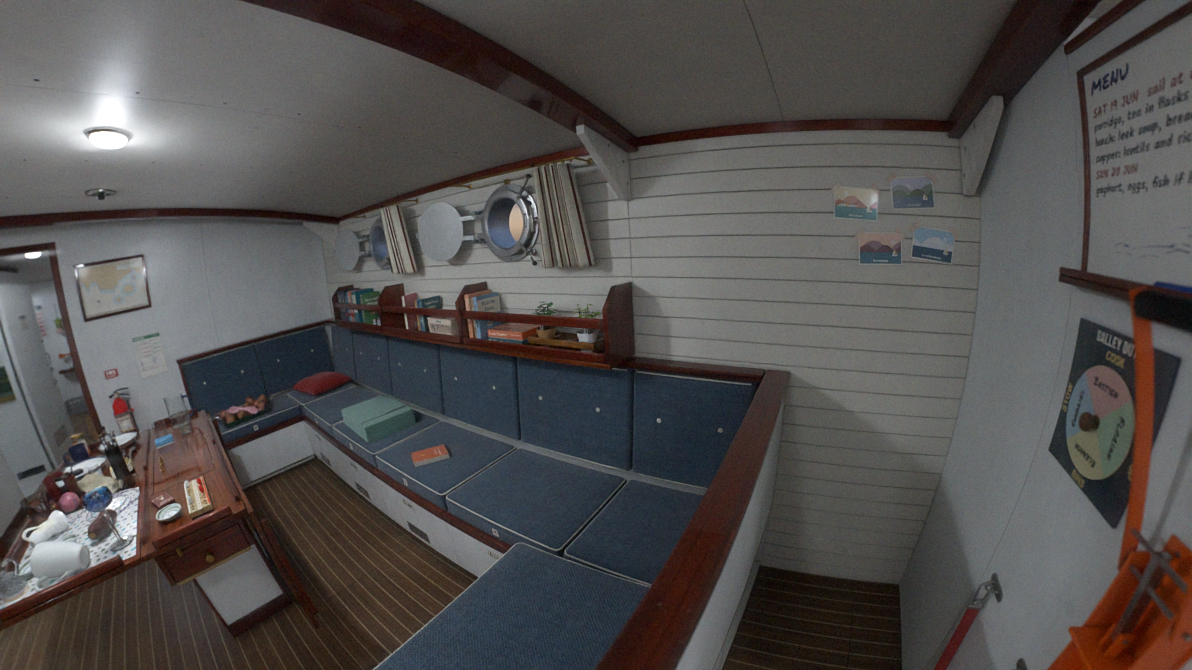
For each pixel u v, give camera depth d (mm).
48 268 1824
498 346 1685
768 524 1462
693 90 1002
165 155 846
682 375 1457
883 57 674
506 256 1768
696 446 1439
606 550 1169
